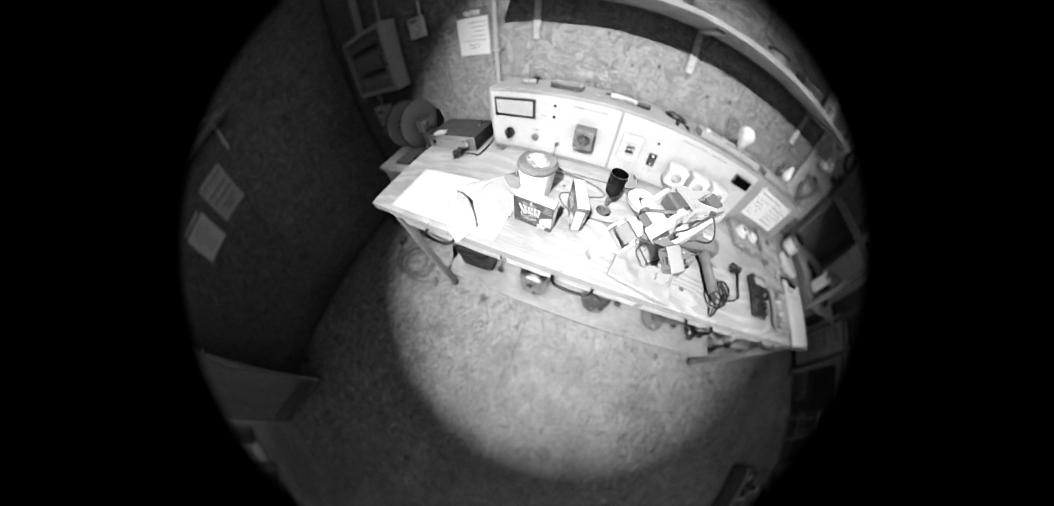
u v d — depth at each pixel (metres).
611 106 0.459
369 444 0.678
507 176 0.628
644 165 0.563
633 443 0.742
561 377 1.020
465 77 0.687
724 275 0.420
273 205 0.624
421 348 1.100
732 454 0.439
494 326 1.194
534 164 0.484
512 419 0.888
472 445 0.787
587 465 0.698
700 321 0.375
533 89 0.508
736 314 0.353
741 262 0.440
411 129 0.735
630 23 0.321
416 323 1.188
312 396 0.758
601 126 0.523
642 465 0.636
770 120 0.270
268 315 0.636
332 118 0.823
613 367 1.031
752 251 0.443
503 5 0.381
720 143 0.378
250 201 0.448
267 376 0.408
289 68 0.332
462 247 1.056
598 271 0.445
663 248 0.244
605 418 0.862
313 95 0.600
